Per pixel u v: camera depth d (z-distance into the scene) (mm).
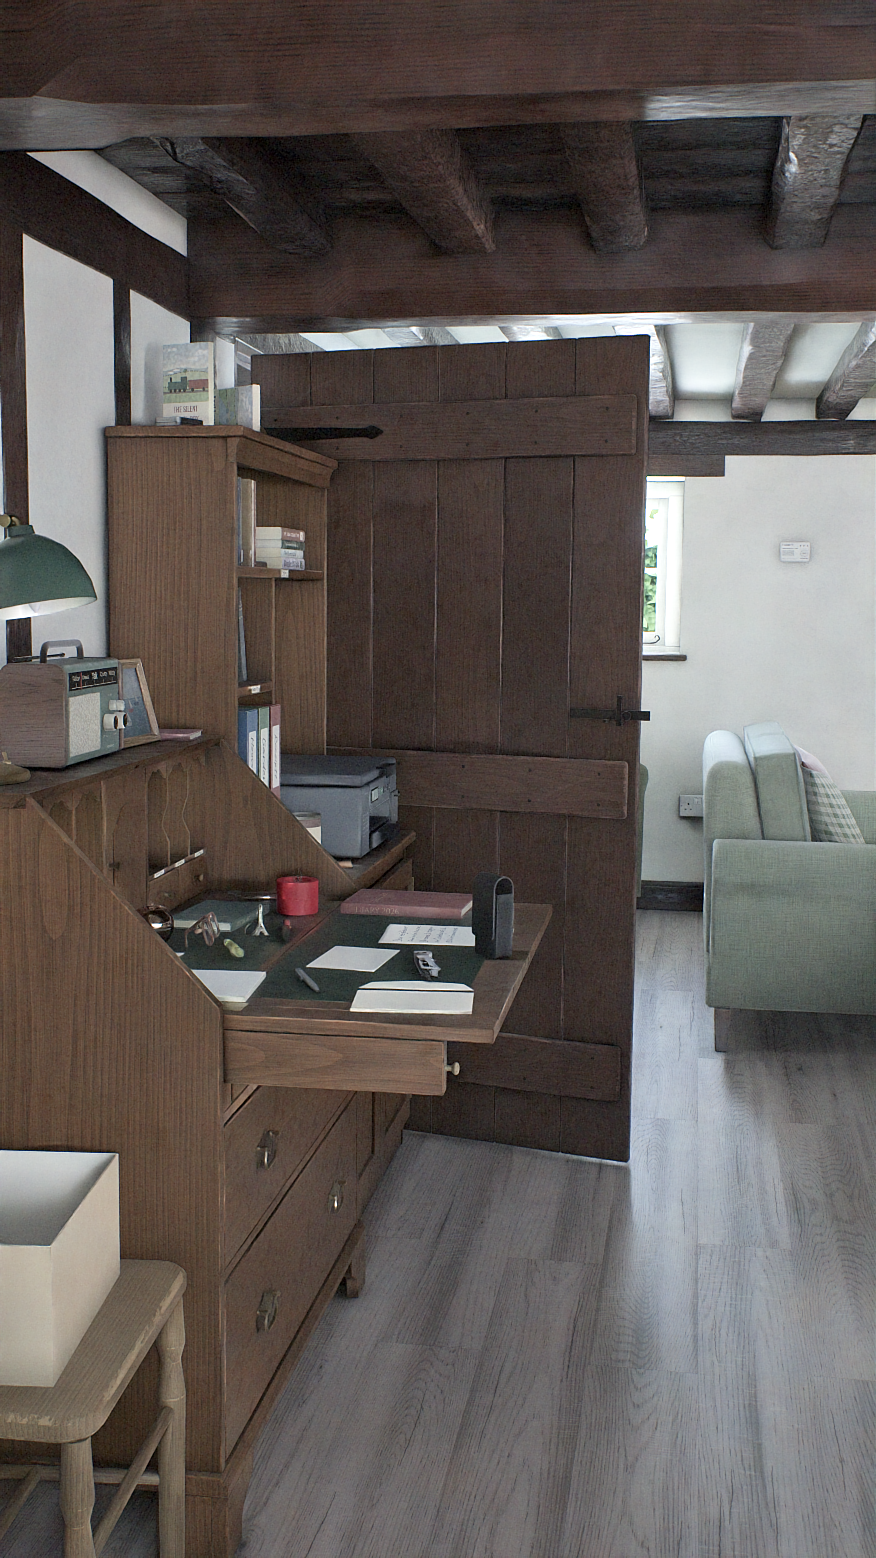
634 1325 3033
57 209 2874
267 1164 2412
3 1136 2257
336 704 4045
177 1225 2232
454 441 3830
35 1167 2114
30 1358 1824
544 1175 3812
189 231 3609
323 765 3656
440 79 1978
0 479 2687
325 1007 2255
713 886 4781
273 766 3355
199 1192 2222
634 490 3699
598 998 3858
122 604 3157
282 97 2017
